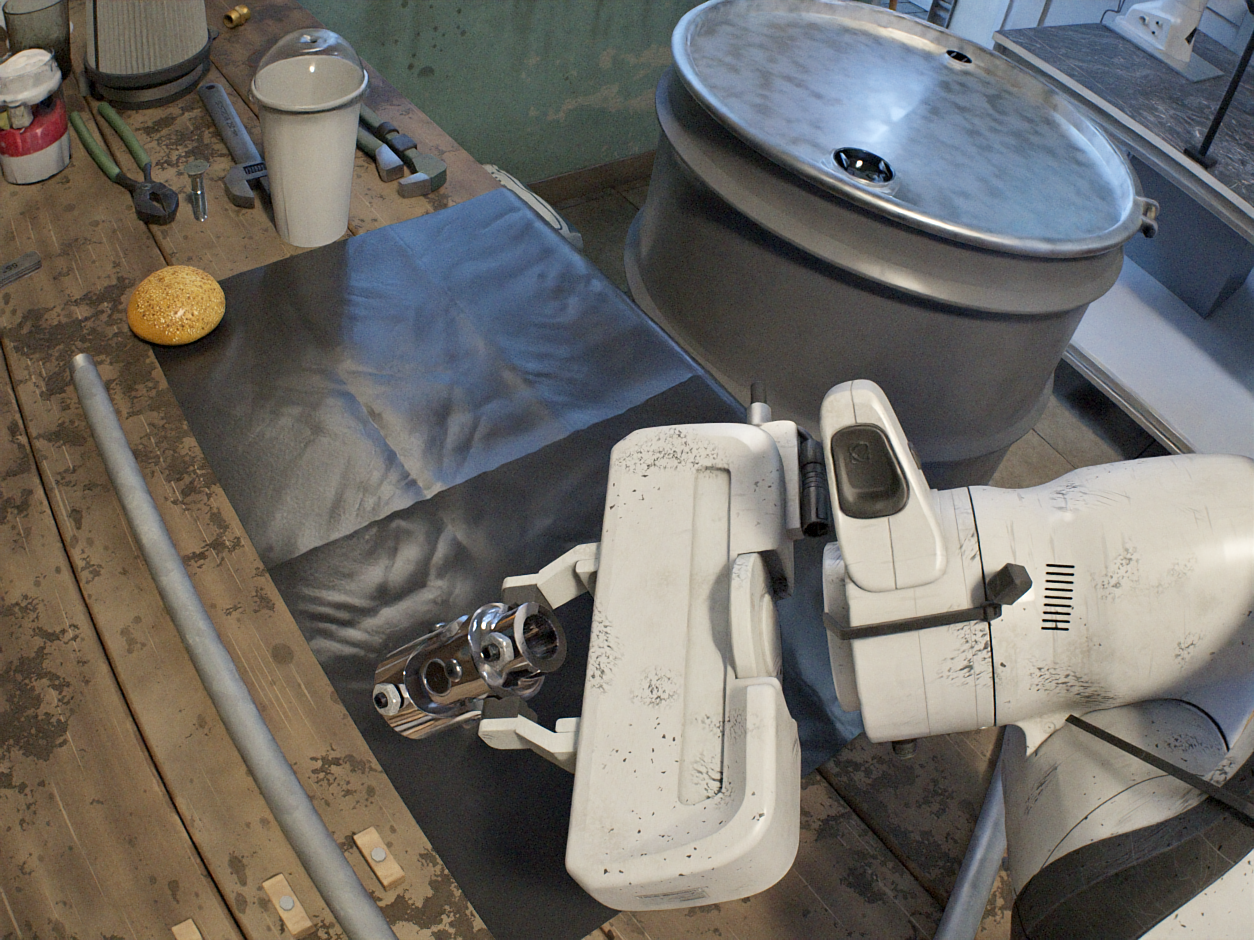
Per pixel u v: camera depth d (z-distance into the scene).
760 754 0.304
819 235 0.975
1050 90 1.265
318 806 0.454
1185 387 1.913
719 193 1.024
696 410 0.688
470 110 2.022
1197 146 1.602
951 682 0.304
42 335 0.642
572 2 1.987
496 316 0.729
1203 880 0.224
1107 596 0.286
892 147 1.061
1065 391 2.207
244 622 0.518
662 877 0.294
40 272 0.689
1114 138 1.696
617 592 0.377
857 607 0.312
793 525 0.387
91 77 0.840
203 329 0.652
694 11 1.183
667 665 0.349
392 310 0.717
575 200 2.400
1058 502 0.312
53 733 0.445
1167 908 0.227
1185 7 1.952
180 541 0.547
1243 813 0.223
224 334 0.672
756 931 0.444
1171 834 0.238
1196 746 0.287
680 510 0.393
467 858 0.449
